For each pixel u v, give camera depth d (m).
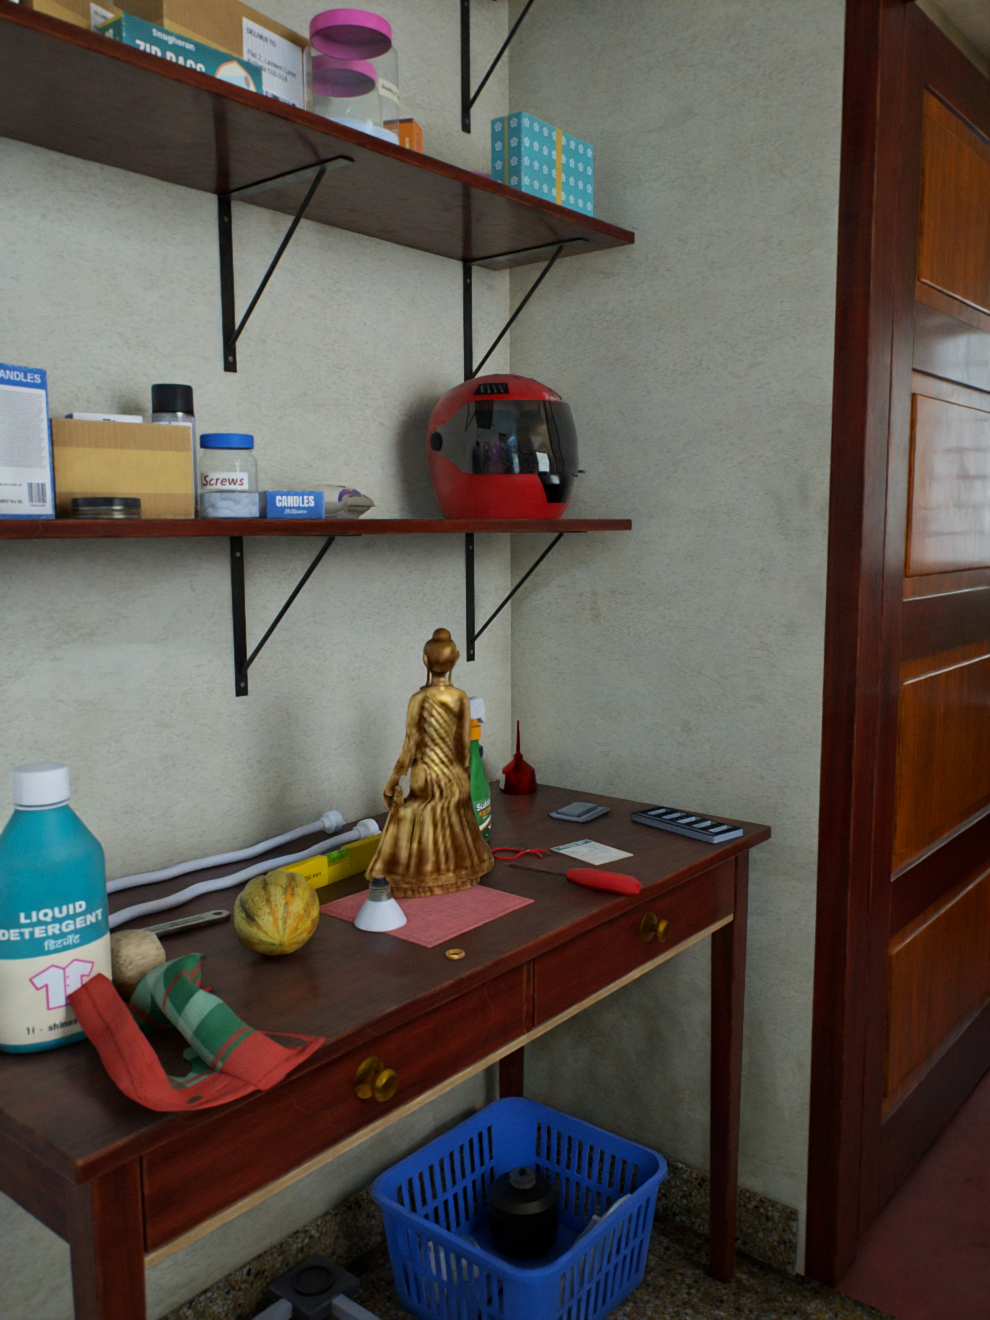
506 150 1.666
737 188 1.723
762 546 1.757
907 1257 1.888
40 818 0.996
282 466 1.651
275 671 1.671
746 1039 1.867
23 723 1.368
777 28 1.656
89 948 1.028
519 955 1.253
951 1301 1.780
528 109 1.960
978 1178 2.113
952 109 1.860
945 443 1.962
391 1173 1.808
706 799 1.870
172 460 1.272
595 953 1.427
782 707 1.763
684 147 1.774
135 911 1.348
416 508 1.881
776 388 1.715
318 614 1.729
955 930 2.240
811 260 1.659
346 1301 1.671
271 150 1.344
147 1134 0.882
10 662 1.349
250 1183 1.004
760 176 1.697
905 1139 2.078
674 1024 1.958
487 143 1.951
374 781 1.853
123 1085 0.908
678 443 1.835
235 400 1.576
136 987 1.066
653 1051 1.994
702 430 1.804
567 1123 1.969
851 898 1.731
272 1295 1.698
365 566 1.799
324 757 1.761
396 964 1.207
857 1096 1.821
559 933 1.312
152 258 1.457
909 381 1.788
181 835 1.561
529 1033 1.330
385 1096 1.091
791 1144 1.833
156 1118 0.896
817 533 1.697
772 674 1.769
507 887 1.461
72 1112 0.906
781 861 1.792
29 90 1.155
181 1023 0.996
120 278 1.423
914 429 1.839
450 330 1.913
